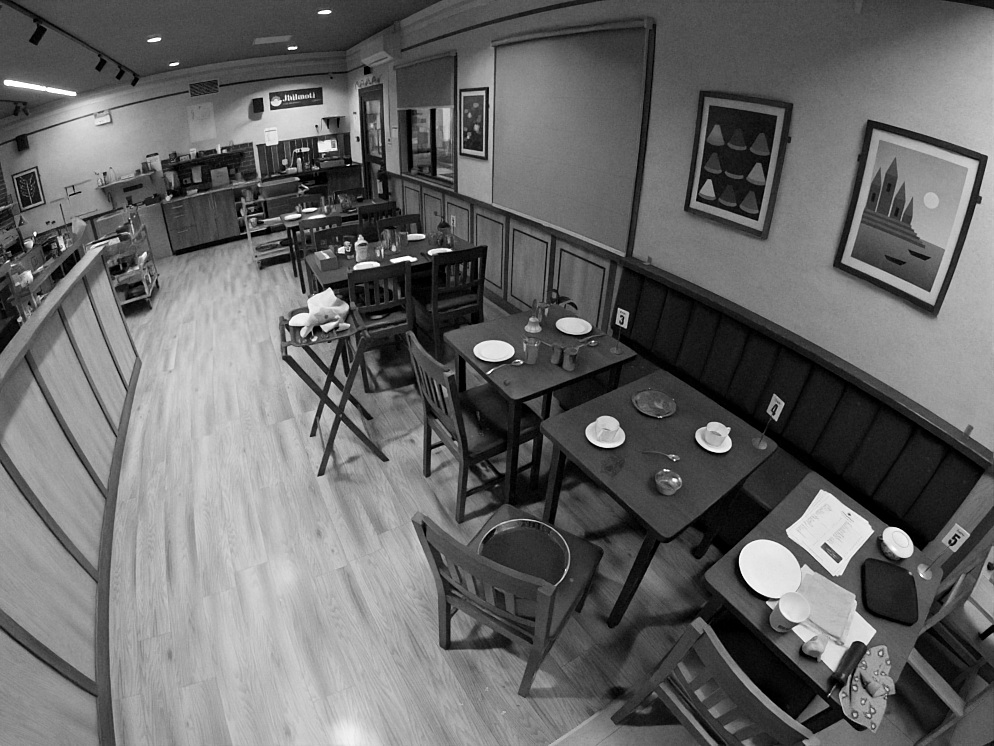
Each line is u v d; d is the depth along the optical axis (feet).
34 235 13.913
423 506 7.095
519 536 4.895
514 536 4.894
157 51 11.286
